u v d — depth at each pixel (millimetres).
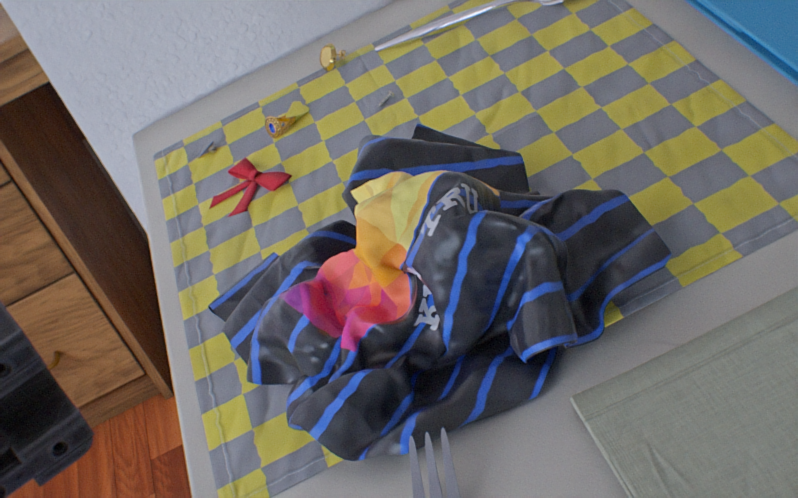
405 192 700
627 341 679
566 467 627
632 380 644
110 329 2322
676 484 583
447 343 694
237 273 880
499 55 974
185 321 860
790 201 713
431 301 705
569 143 844
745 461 579
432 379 710
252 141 1025
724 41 868
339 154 953
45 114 2536
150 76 1120
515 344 666
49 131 2497
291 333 721
